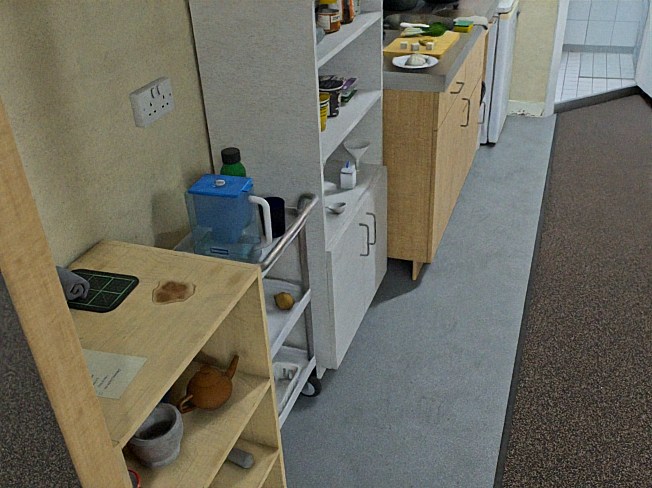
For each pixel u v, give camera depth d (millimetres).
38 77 1310
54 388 607
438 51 2518
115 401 1083
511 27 3798
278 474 1765
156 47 1668
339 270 2129
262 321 1482
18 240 539
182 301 1316
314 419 2166
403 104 2433
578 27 5362
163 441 1305
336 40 1915
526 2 4083
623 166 3697
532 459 1984
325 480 1954
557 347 2414
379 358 2409
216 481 1623
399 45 2621
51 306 588
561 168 3713
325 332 2203
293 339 2274
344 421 2152
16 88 1262
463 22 2852
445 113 2547
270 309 1989
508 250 2999
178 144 1830
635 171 3635
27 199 542
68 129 1411
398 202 2658
